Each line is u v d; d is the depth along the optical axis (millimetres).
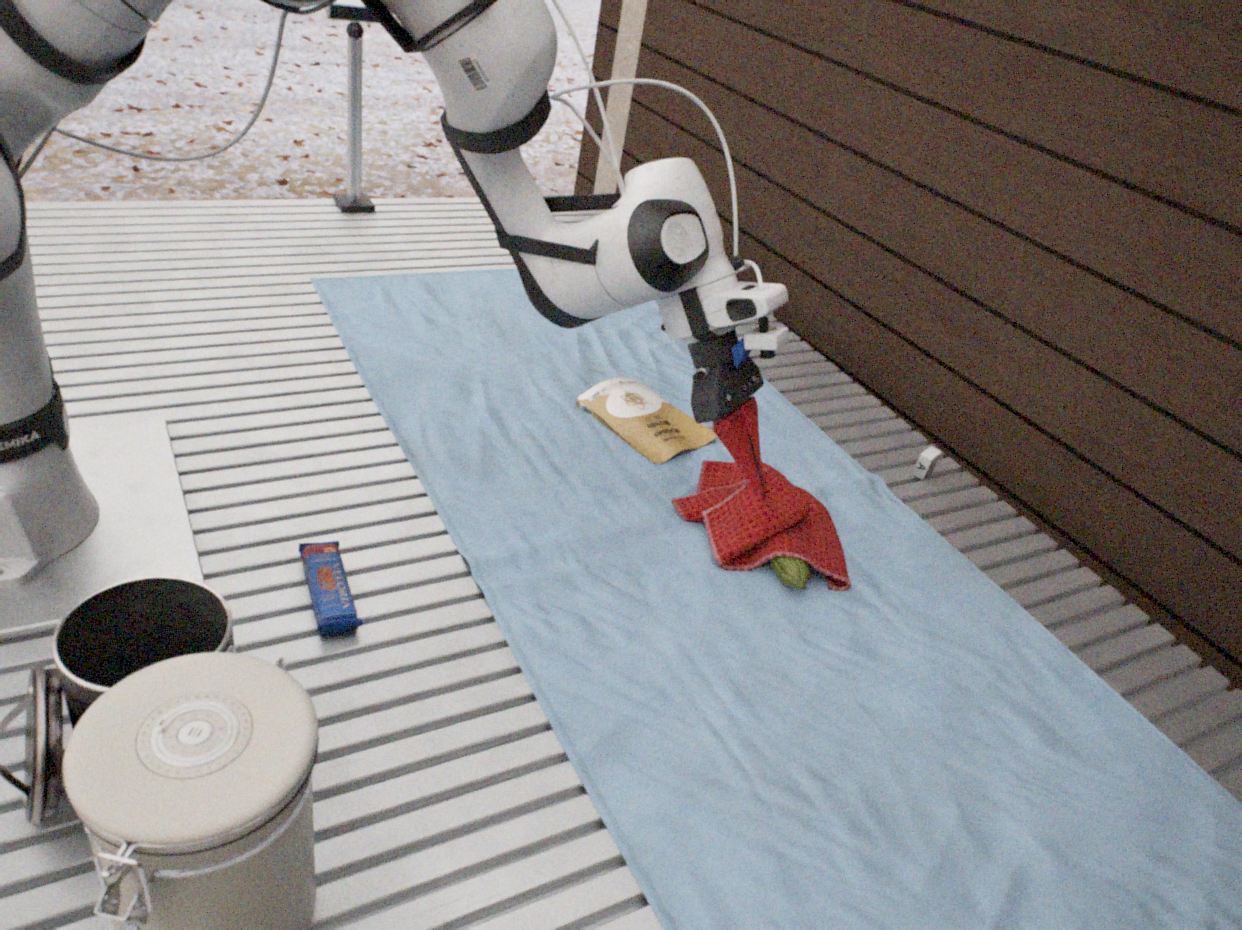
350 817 701
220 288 1348
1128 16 1098
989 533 1157
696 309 950
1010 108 1247
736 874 715
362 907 649
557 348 1360
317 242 1521
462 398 1206
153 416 1065
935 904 723
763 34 1616
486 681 843
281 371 1187
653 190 904
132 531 894
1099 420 1217
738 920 685
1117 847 796
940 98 1336
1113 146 1140
